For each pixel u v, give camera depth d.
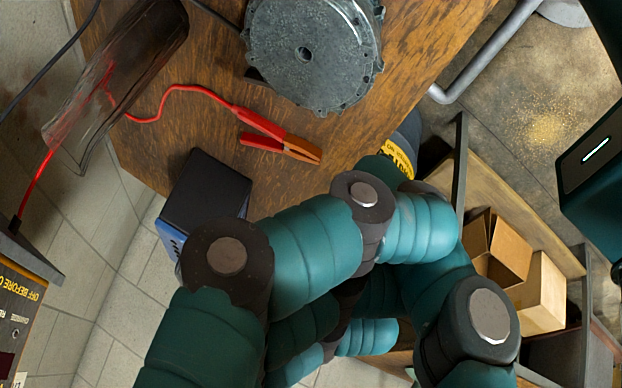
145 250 1.169
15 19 0.272
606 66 0.671
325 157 0.445
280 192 0.568
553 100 0.903
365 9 0.183
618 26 0.270
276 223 0.061
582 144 0.283
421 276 0.076
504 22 0.244
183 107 0.486
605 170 0.235
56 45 0.390
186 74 0.420
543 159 1.113
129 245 1.149
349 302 0.083
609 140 0.233
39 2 0.305
